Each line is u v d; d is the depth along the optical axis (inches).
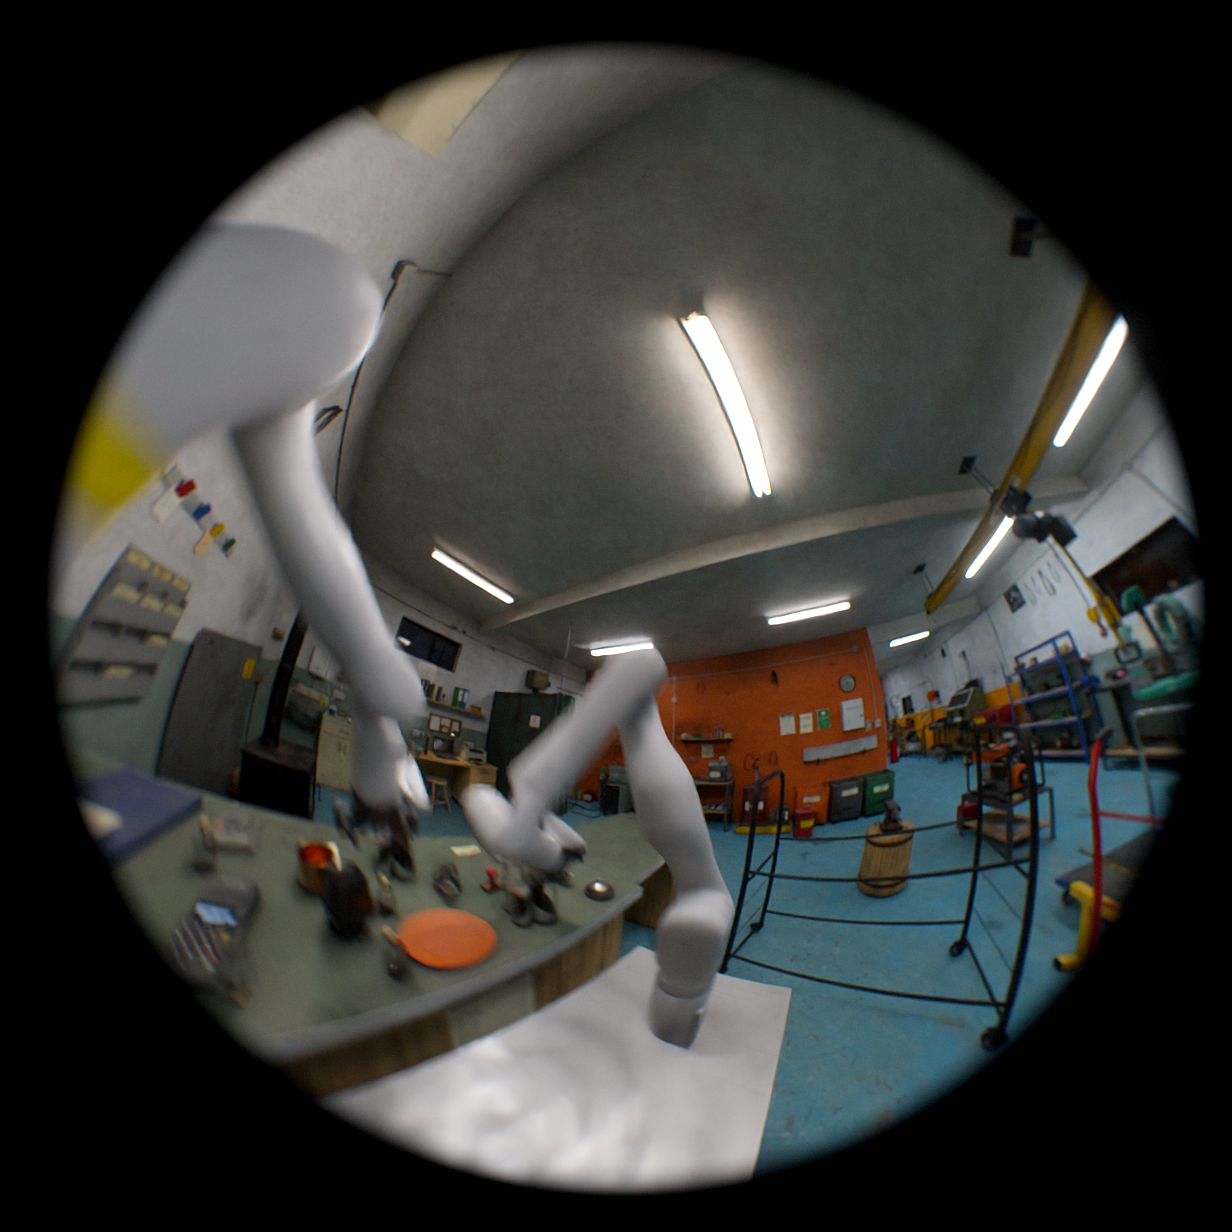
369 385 19.37
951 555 47.27
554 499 66.92
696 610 118.84
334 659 4.29
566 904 13.67
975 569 41.74
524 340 26.25
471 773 97.75
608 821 44.65
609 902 14.94
